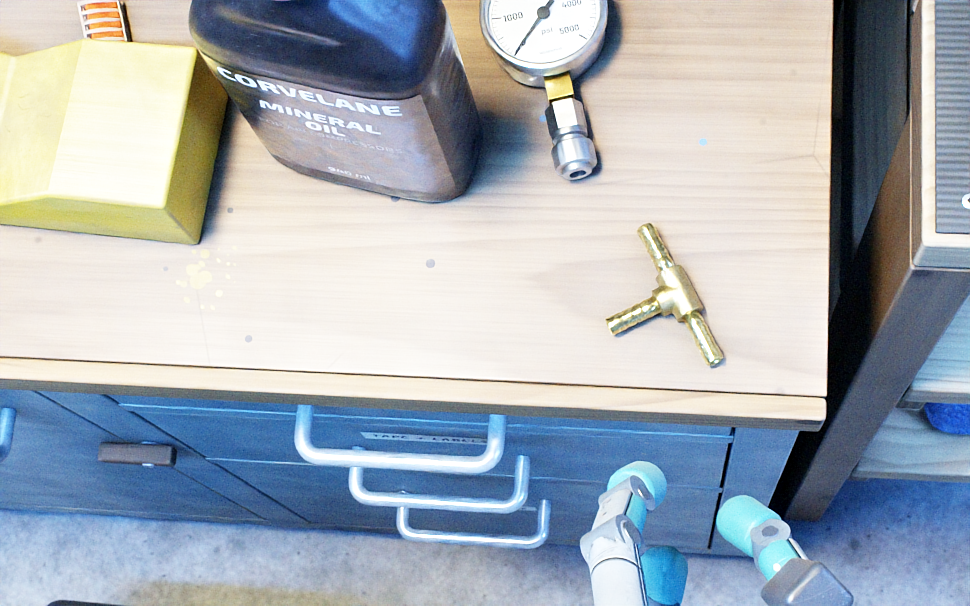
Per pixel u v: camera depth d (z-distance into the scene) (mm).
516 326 786
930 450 1311
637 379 771
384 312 798
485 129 818
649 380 770
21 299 827
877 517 1614
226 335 806
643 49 819
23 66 826
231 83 716
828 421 1162
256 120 758
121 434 1127
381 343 794
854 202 1062
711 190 792
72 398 1006
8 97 826
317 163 791
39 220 819
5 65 831
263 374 798
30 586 1716
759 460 1022
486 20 800
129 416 1053
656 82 813
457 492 1274
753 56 809
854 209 1060
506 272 795
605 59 820
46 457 1270
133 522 1720
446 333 790
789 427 776
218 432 1088
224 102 836
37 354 817
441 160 750
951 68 751
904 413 1323
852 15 1109
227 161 833
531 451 1061
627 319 768
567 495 1242
